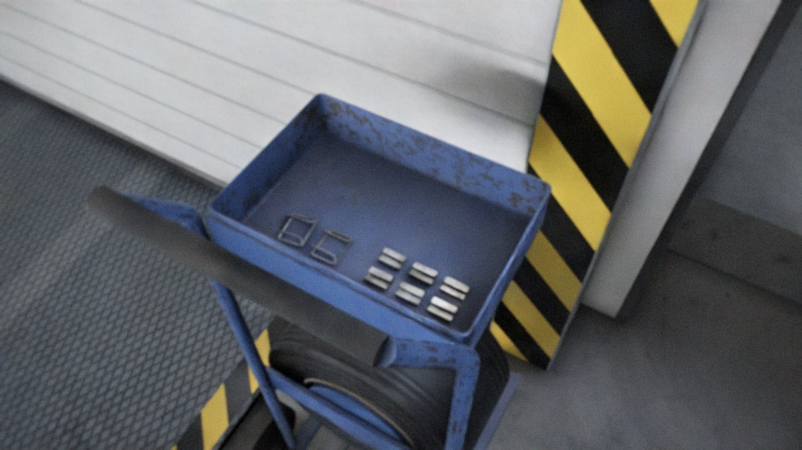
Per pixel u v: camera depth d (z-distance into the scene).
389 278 0.703
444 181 0.796
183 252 0.471
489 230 0.750
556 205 1.060
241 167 1.639
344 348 0.429
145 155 1.919
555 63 0.858
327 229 0.752
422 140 0.764
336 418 0.991
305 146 0.825
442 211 0.768
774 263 1.520
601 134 0.904
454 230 0.750
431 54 1.022
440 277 0.710
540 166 1.014
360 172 0.807
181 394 1.454
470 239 0.742
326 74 1.194
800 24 1.108
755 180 1.385
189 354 1.515
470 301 0.691
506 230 0.750
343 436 1.134
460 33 0.961
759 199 1.415
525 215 0.762
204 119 1.559
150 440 1.389
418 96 1.107
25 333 1.551
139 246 1.711
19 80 2.005
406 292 0.697
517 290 1.304
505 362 0.992
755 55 0.923
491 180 0.751
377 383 0.854
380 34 1.048
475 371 0.583
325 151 0.830
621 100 0.846
